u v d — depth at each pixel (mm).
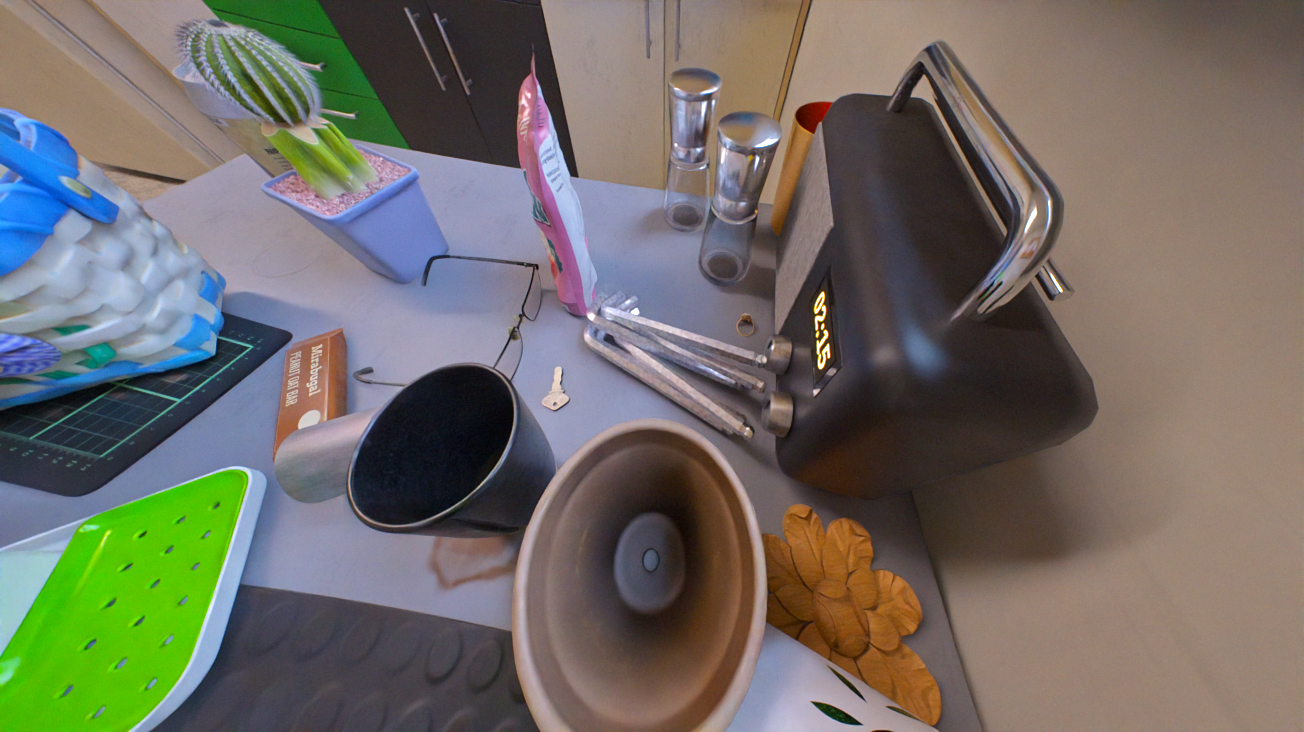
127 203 260
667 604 196
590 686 127
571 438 257
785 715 120
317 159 270
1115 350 154
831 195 201
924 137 204
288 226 380
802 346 204
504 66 1052
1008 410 115
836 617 188
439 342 303
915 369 118
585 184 450
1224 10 146
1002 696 183
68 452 246
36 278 209
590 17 921
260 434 255
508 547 217
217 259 348
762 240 395
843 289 159
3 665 182
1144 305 148
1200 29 151
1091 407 114
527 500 179
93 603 196
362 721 174
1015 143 126
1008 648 181
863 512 234
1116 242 160
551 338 309
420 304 326
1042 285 133
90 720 176
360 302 325
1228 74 141
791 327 237
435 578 208
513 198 427
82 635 190
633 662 149
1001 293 117
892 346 124
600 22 924
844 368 142
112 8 1212
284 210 394
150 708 176
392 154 469
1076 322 168
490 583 206
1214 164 139
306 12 1071
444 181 441
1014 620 179
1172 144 150
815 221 217
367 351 296
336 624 193
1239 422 124
